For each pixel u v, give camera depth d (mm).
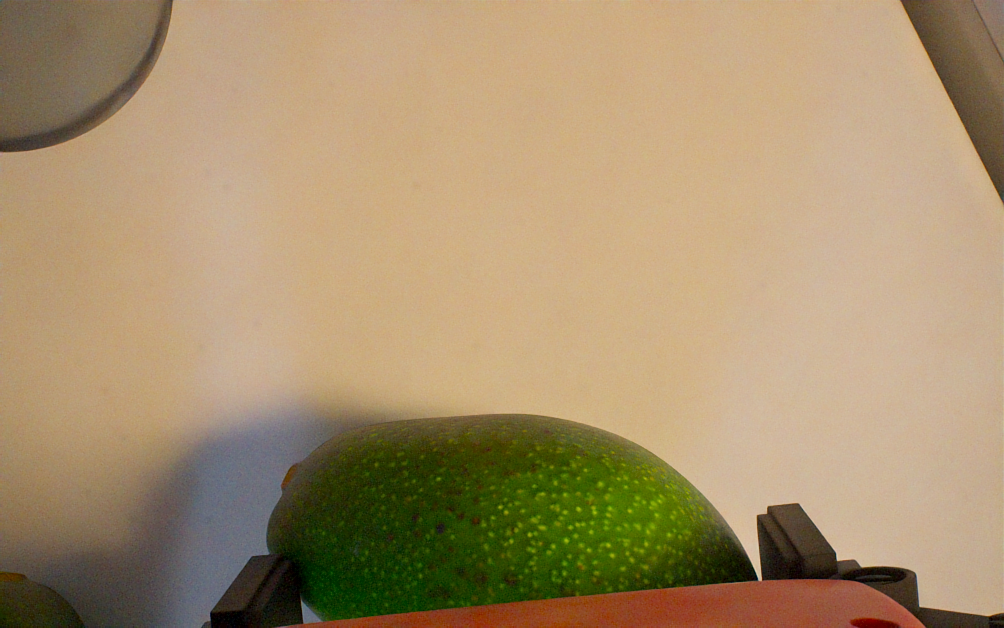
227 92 327
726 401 323
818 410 324
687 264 327
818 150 332
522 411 321
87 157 323
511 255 325
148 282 320
